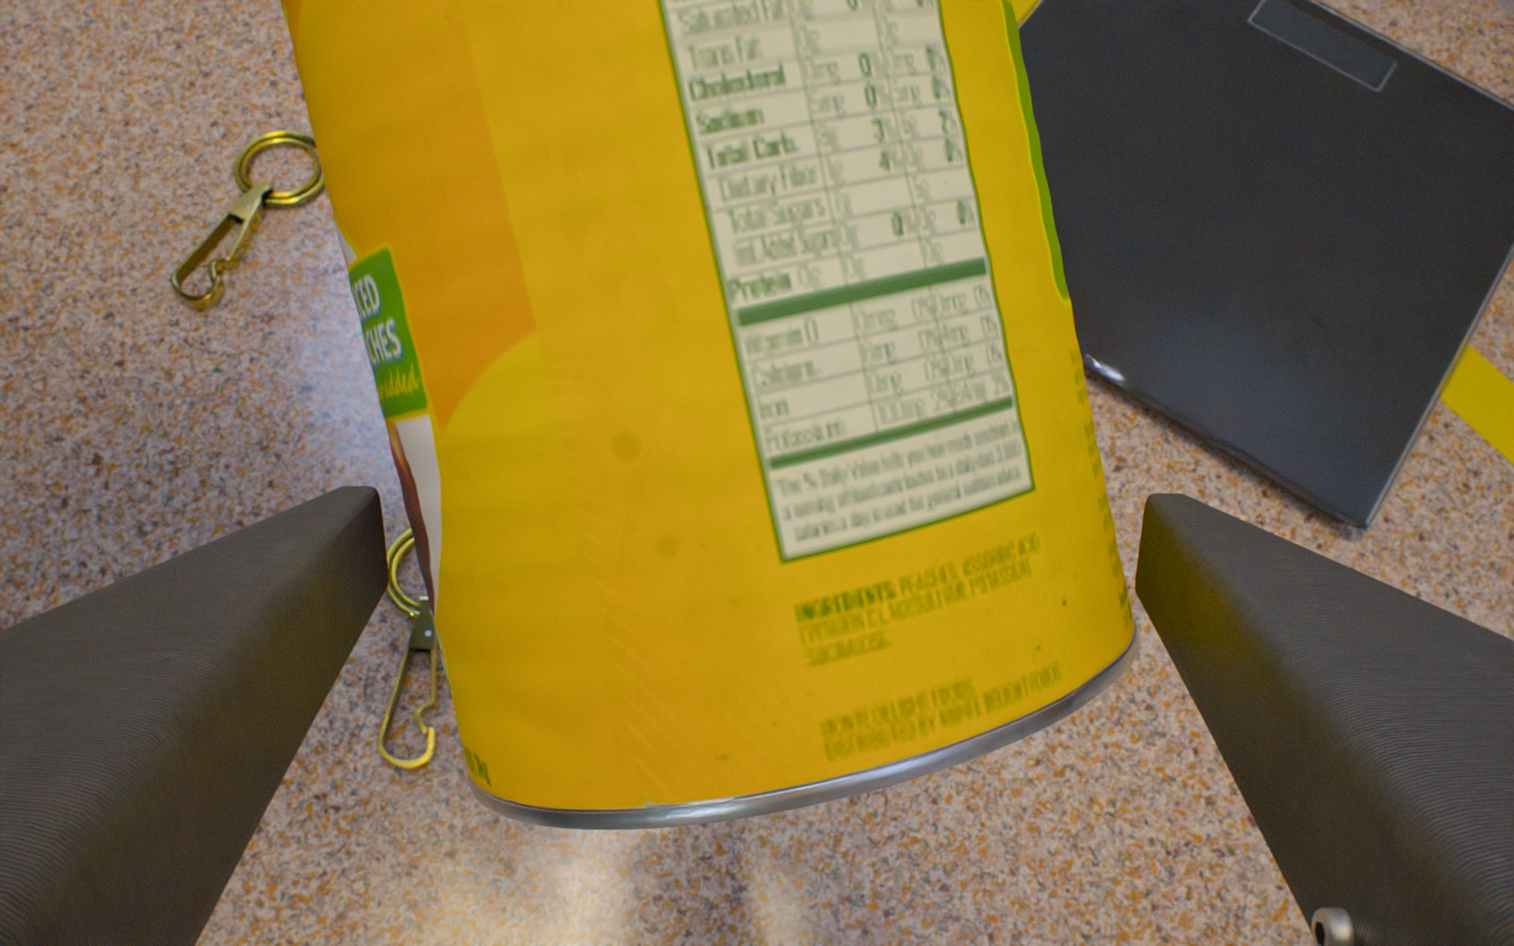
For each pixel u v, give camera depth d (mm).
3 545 480
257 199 540
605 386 110
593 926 435
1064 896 448
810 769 112
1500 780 82
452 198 113
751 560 110
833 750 112
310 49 123
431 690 458
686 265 108
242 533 121
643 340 109
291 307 529
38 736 85
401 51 113
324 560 118
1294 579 113
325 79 122
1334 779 90
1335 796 90
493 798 129
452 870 440
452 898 437
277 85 577
